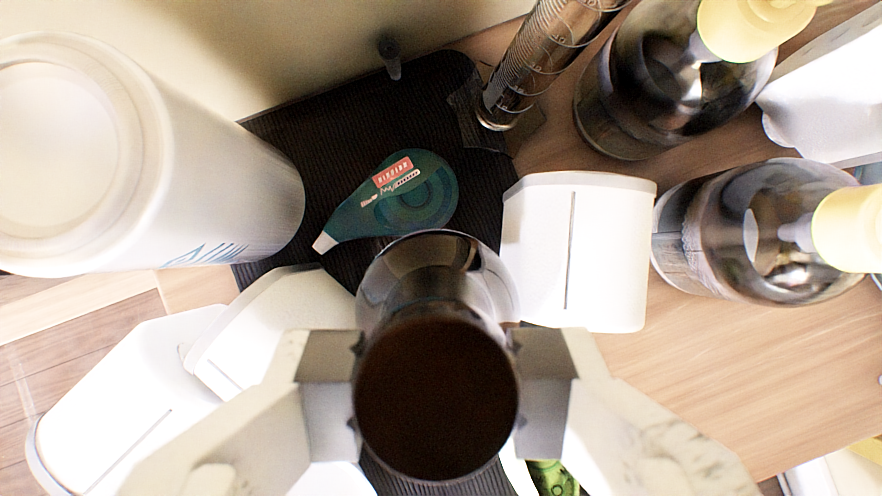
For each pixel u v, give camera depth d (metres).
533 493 0.281
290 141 0.303
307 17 0.225
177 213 0.153
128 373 0.184
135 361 0.185
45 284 1.082
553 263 0.185
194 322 0.232
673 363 0.305
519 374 0.080
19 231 0.139
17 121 0.144
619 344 0.305
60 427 0.185
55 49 0.136
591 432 0.084
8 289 1.002
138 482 0.066
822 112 0.246
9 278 0.920
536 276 0.190
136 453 0.185
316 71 0.283
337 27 0.244
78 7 0.168
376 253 0.302
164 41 0.204
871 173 0.306
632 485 0.069
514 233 0.220
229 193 0.183
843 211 0.174
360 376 0.075
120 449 0.183
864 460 0.894
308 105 0.303
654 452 0.073
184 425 0.188
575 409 0.086
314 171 0.302
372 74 0.308
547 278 0.186
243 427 0.075
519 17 0.310
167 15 0.189
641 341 0.305
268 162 0.229
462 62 0.305
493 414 0.075
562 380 0.085
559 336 0.096
